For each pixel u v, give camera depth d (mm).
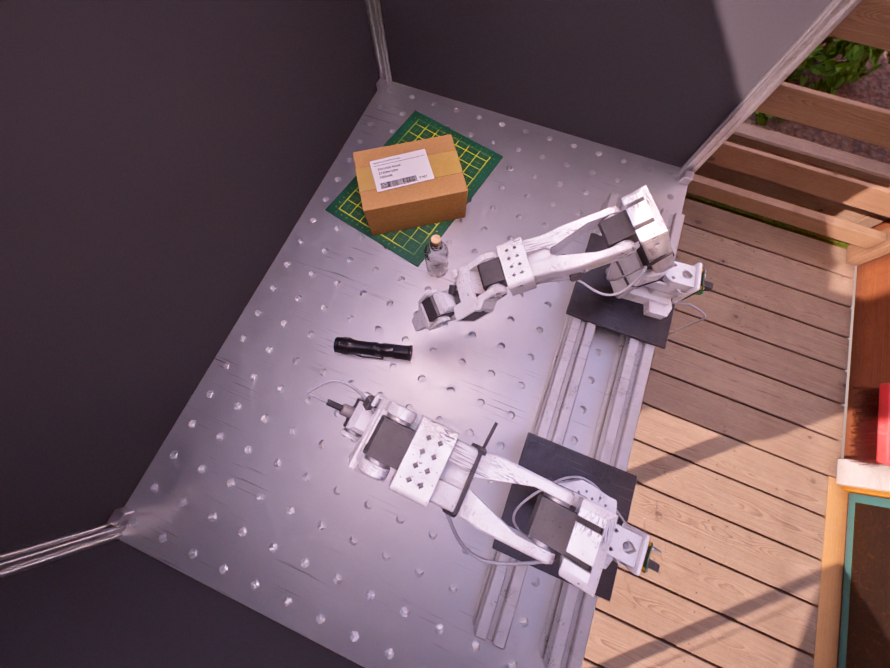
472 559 472
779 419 1250
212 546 478
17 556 364
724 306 1380
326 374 548
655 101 573
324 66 552
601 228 342
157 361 458
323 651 435
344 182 657
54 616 339
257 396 539
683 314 1371
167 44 337
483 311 391
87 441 407
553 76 599
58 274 322
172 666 339
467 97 699
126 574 427
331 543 479
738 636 1061
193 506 493
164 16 327
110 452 441
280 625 448
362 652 442
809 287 1402
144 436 482
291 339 566
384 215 570
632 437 479
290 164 560
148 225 383
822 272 1422
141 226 376
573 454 467
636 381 503
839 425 1243
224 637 396
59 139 289
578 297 535
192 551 483
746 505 1168
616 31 507
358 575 467
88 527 450
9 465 340
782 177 1255
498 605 428
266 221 555
